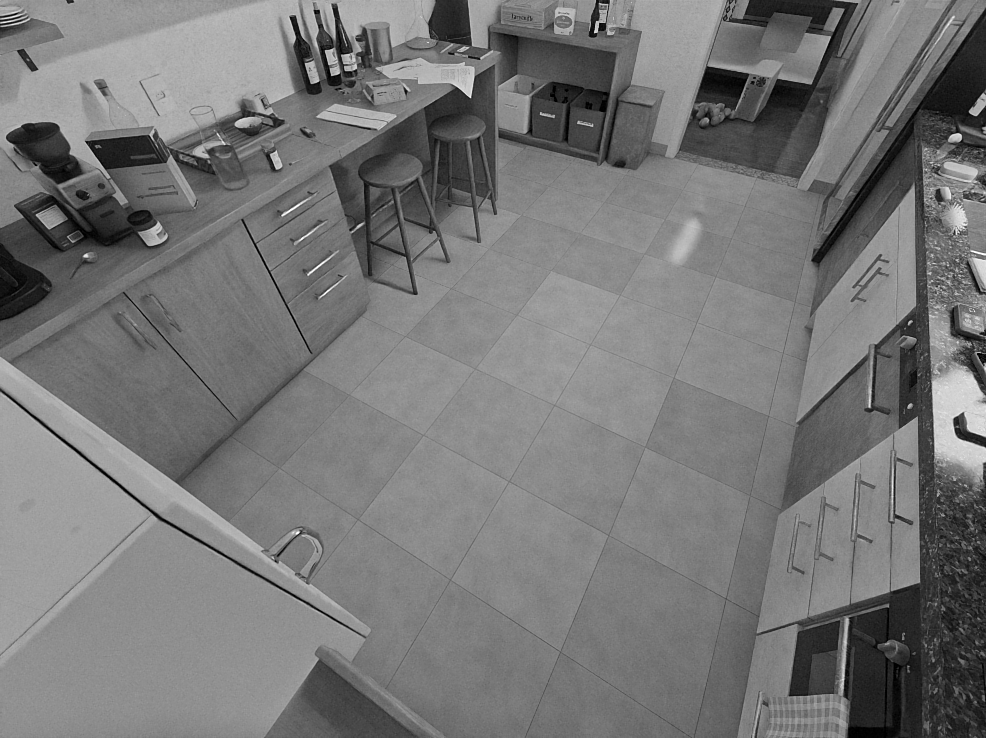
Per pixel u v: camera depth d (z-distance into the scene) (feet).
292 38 6.742
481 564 5.464
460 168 10.429
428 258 9.239
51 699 0.769
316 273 6.561
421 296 8.511
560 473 6.210
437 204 10.517
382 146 9.153
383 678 4.748
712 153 12.000
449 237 9.693
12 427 0.938
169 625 0.945
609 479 6.150
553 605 5.176
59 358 4.175
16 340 3.772
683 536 5.659
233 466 6.309
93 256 4.446
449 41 9.460
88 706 0.844
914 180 5.631
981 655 2.347
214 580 1.012
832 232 8.497
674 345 7.687
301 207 5.870
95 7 4.776
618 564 5.453
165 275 4.711
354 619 1.874
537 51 11.696
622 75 10.312
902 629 2.810
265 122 6.272
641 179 11.173
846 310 6.237
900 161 6.770
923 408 3.415
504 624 5.057
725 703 4.596
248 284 5.632
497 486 6.096
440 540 5.647
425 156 10.487
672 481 6.125
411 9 8.495
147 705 0.983
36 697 0.743
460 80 7.460
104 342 4.455
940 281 4.209
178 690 1.055
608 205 10.443
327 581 5.354
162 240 4.543
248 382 6.259
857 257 6.808
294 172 5.511
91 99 5.039
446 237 9.694
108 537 0.793
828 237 8.591
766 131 12.804
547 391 7.093
